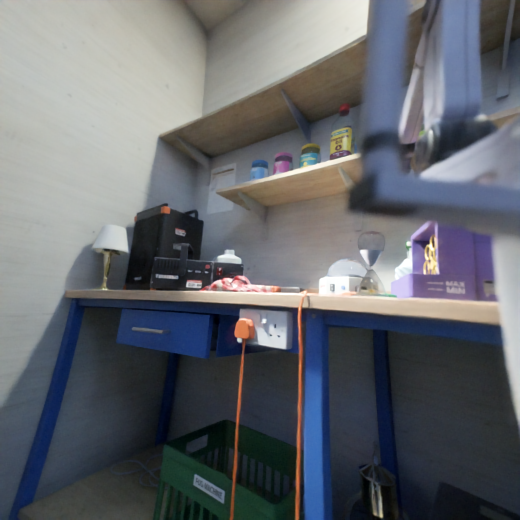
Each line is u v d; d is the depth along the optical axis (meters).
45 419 1.235
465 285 0.660
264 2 1.885
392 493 0.917
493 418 0.961
